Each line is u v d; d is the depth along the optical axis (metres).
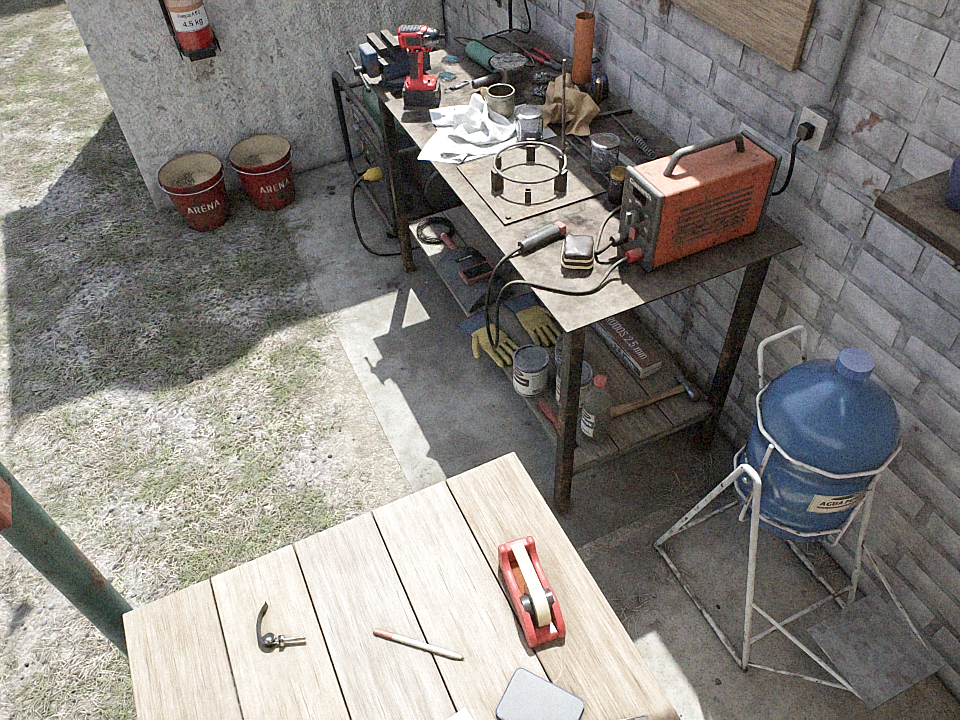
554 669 1.065
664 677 1.919
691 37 1.910
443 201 3.140
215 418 2.562
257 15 3.043
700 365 2.415
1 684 1.979
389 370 2.692
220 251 3.196
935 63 1.335
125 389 2.684
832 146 1.612
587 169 2.016
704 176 1.599
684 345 2.468
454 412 2.546
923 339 1.572
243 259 3.146
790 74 1.651
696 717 1.850
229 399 2.624
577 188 1.946
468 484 1.284
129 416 2.597
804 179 1.720
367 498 2.327
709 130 1.975
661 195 1.552
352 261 3.125
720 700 1.875
